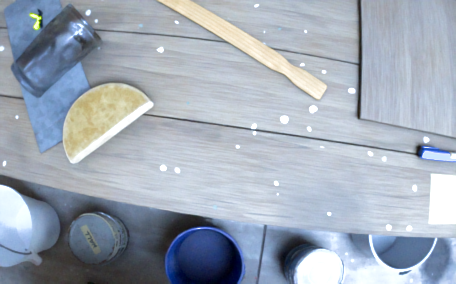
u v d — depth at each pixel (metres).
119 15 0.514
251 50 0.497
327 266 1.019
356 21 0.516
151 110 0.481
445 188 0.460
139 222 1.223
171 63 0.496
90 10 0.517
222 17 0.513
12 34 0.507
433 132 0.469
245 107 0.483
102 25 0.510
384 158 0.469
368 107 0.476
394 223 0.450
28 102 0.481
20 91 0.487
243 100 0.485
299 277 1.012
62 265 1.181
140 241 1.208
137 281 1.176
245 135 0.475
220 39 0.505
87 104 0.451
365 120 0.479
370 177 0.464
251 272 1.189
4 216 1.110
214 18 0.508
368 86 0.483
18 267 1.171
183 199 0.456
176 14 0.514
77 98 0.482
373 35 0.501
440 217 0.450
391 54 0.495
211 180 0.462
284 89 0.489
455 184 0.461
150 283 1.176
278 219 0.451
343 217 0.452
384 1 0.517
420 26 0.509
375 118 0.472
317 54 0.502
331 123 0.479
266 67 0.496
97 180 0.460
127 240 1.182
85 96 0.453
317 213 0.453
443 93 0.483
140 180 0.461
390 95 0.480
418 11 0.515
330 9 0.520
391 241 1.206
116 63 0.496
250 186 0.460
